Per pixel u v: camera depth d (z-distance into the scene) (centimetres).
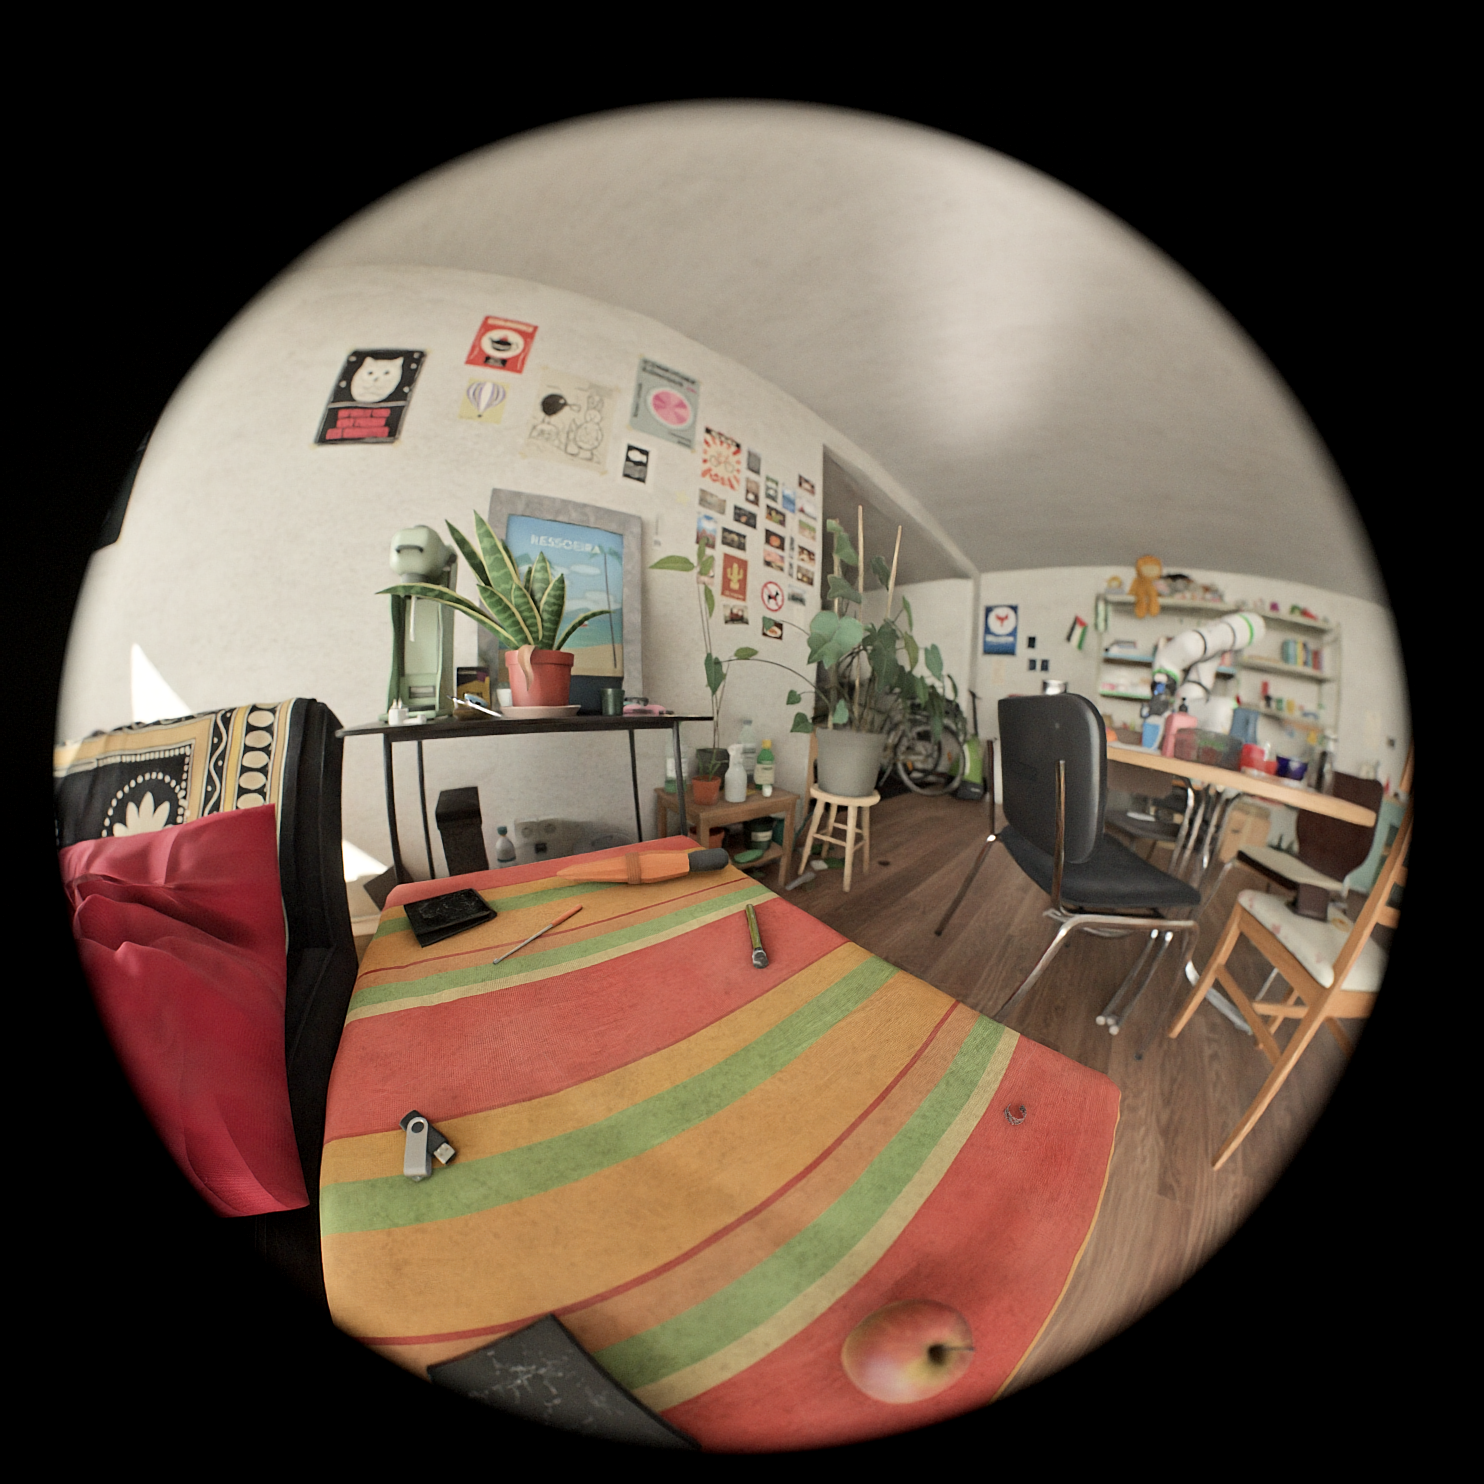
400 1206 7.7
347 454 46.9
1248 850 53.4
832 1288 8.0
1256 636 45.4
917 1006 30.8
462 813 69.0
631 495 105.3
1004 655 318.6
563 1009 29.2
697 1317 6.5
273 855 24.2
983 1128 16.7
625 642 110.7
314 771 38.4
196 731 22.5
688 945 41.0
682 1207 13.6
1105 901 47.6
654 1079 23.5
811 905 129.0
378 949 29.7
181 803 19.0
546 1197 12.4
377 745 76.9
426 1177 10.5
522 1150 15.2
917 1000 31.7
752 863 129.0
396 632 57.6
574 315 66.0
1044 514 180.3
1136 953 78.8
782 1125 19.9
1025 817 68.2
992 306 49.8
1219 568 120.0
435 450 63.4
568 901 47.4
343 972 33.7
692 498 119.1
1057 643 271.3
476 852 72.8
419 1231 6.8
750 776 149.4
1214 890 67.7
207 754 24.1
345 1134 10.1
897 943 105.2
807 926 45.8
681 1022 29.8
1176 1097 28.0
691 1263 9.9
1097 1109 14.5
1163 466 79.4
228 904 15.4
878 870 158.6
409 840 86.9
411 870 88.2
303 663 58.0
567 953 37.1
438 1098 16.6
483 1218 9.6
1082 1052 51.7
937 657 148.0
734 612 143.3
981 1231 9.3
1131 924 43.5
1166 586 151.2
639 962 37.5
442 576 60.9
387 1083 15.8
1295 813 77.7
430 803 89.8
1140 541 154.3
